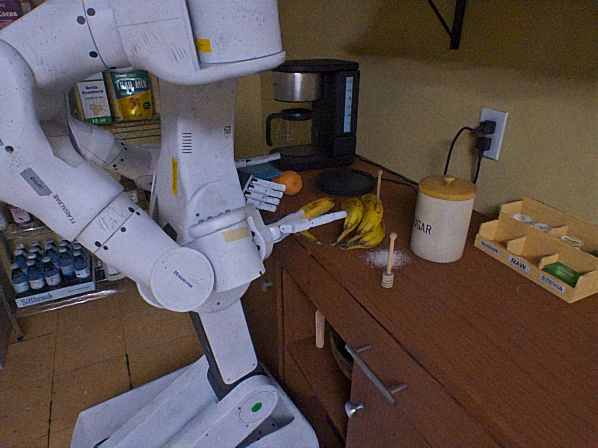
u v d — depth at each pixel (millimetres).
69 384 1636
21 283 1804
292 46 1780
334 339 1228
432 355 580
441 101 1064
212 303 749
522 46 829
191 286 477
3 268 2010
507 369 554
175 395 1012
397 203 1070
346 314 786
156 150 971
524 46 825
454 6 962
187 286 474
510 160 912
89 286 1943
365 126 1403
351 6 1332
